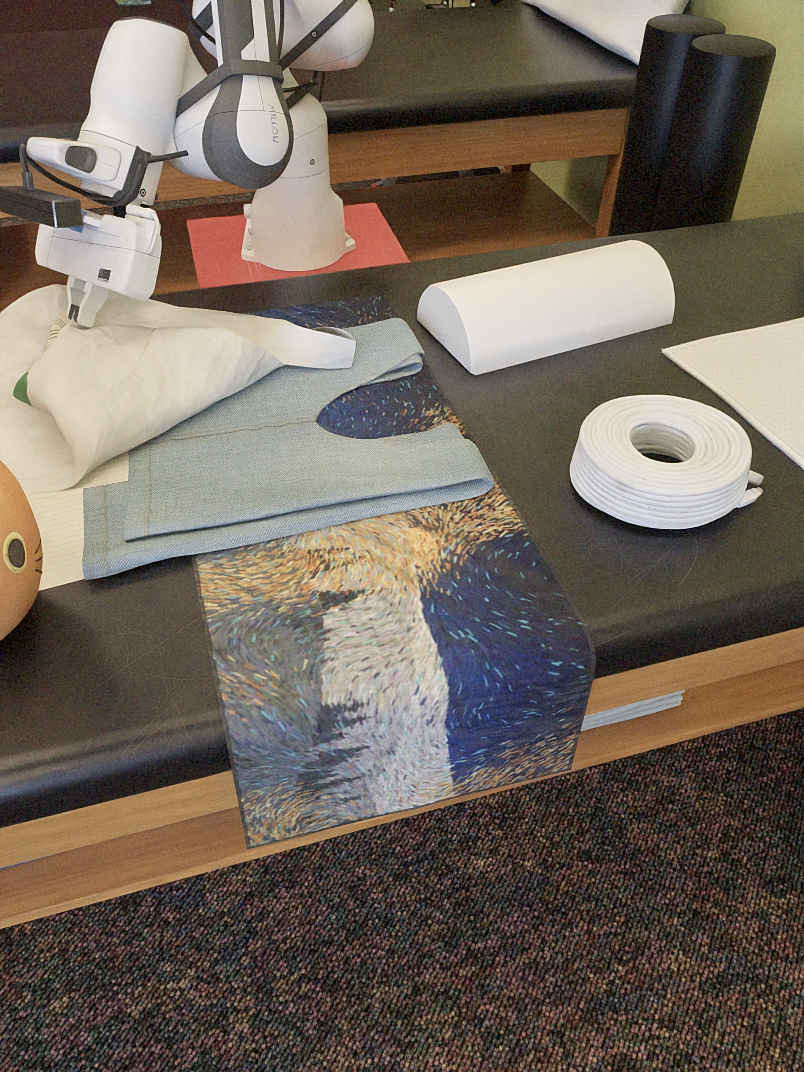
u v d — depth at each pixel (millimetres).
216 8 875
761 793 1500
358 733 725
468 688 735
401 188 2573
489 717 768
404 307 1170
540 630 760
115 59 891
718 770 1532
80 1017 1227
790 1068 1193
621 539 843
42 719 685
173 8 3465
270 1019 1229
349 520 850
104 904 1345
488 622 764
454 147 1971
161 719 688
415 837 1432
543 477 910
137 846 1064
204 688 709
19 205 902
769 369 1061
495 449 944
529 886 1374
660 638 778
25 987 1255
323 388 1014
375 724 725
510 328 1048
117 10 3430
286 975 1272
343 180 1946
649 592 795
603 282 1096
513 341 1053
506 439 958
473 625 761
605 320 1099
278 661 729
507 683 745
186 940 1307
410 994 1255
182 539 813
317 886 1370
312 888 1367
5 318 1022
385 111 1834
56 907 1011
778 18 1820
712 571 816
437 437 937
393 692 719
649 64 1710
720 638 803
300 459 914
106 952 1292
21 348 979
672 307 1136
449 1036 1216
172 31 902
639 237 1347
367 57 2037
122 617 761
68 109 1741
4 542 657
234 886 1368
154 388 929
